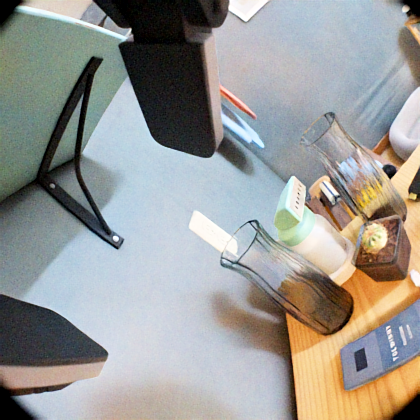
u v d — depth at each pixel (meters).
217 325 0.323
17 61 0.113
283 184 1.598
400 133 1.221
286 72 1.408
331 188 0.961
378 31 1.148
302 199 0.327
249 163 1.310
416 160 0.340
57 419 0.107
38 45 0.121
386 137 1.479
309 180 1.704
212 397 0.222
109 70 0.265
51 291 0.198
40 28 0.109
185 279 0.354
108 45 0.215
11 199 0.225
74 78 0.207
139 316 0.254
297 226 0.335
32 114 0.180
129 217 0.368
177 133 0.070
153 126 0.071
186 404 0.197
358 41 1.223
